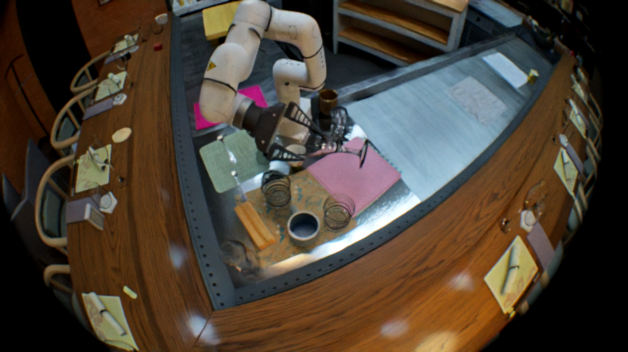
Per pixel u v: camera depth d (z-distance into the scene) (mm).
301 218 646
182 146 858
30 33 1679
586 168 695
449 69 1254
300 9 2787
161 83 1115
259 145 557
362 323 382
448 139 891
